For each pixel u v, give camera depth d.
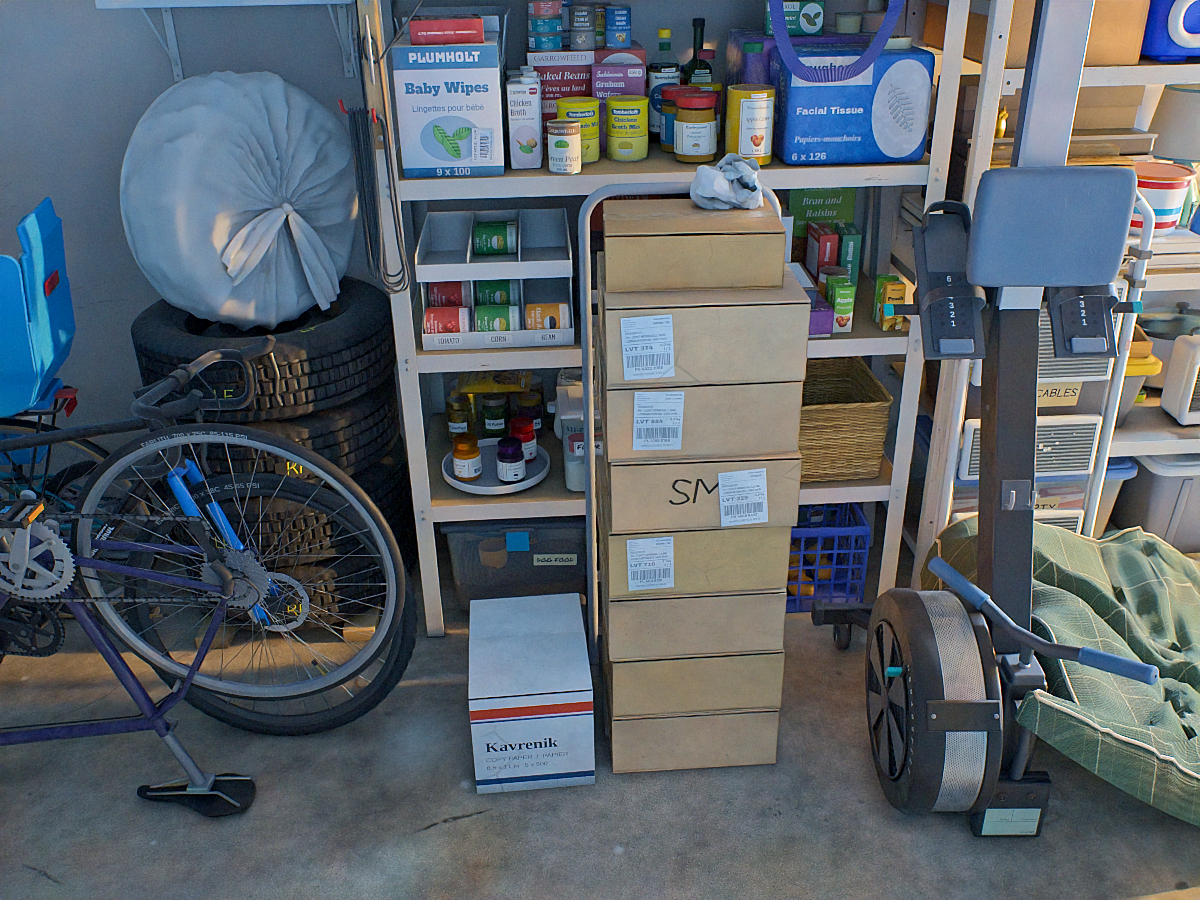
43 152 3.012
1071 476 3.000
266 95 2.613
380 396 2.899
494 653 2.473
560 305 2.676
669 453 2.170
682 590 2.324
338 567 2.931
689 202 2.226
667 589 2.319
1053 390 2.885
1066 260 2.058
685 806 2.443
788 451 2.190
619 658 2.388
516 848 2.341
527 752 2.444
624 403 2.111
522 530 2.907
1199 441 2.912
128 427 2.402
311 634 3.045
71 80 2.933
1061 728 2.084
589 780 2.501
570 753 2.458
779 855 2.313
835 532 2.986
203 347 2.605
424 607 3.155
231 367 2.601
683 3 2.953
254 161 2.627
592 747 2.457
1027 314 2.212
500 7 2.840
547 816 2.422
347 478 2.043
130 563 2.511
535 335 2.676
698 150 2.543
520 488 2.881
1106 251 2.052
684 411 2.130
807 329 2.060
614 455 2.162
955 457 2.793
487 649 2.485
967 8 2.364
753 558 2.301
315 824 2.410
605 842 2.352
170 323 2.765
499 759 2.444
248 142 2.602
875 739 2.507
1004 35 2.395
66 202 3.078
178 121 2.483
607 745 2.624
